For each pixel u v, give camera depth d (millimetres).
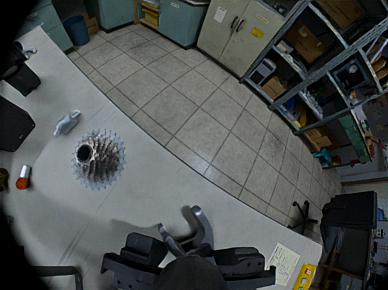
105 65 918
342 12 492
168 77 1148
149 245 88
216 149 1086
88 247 108
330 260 1166
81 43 821
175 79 1171
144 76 1050
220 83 1383
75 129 157
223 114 1242
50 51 155
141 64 1080
